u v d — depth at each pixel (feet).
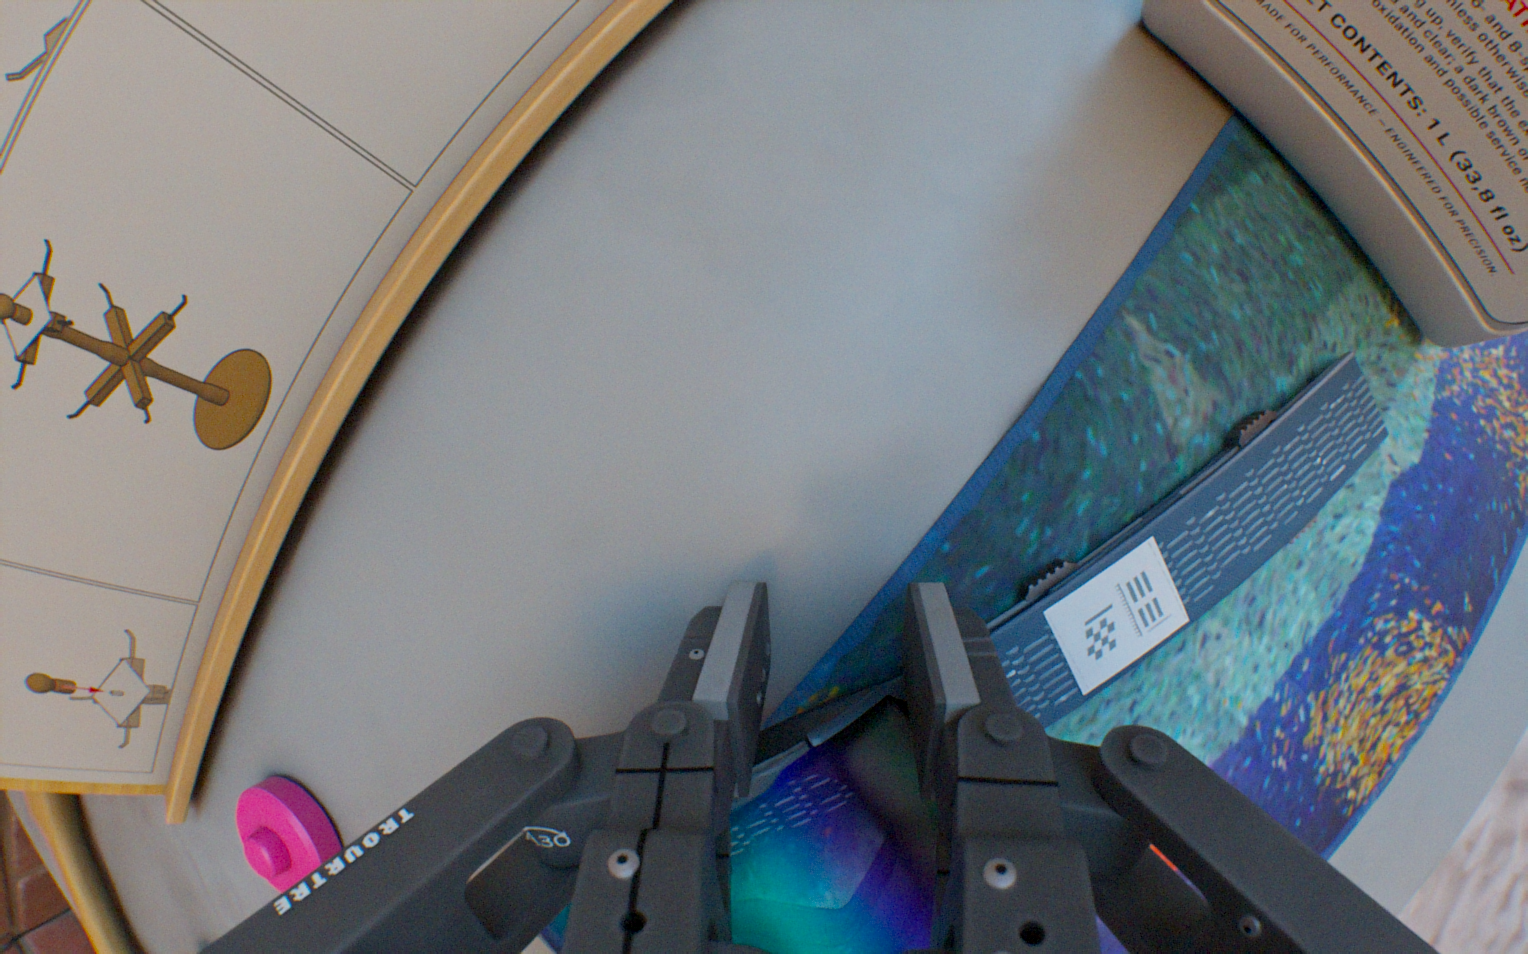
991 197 0.409
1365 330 0.378
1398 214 0.302
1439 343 0.339
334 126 0.320
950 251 0.413
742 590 0.347
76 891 0.463
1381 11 0.207
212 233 0.296
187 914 0.511
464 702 0.450
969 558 0.412
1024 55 0.404
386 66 0.320
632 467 0.434
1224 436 0.392
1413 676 0.373
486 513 0.445
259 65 0.257
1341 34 0.244
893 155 0.415
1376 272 0.375
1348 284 0.379
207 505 0.392
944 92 0.411
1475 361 0.362
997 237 0.409
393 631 0.455
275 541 0.425
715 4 0.425
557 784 0.207
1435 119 0.226
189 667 0.438
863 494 0.420
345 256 0.384
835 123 0.418
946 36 0.409
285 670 0.470
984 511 0.411
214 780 0.489
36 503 0.263
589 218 0.435
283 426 0.417
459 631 0.449
